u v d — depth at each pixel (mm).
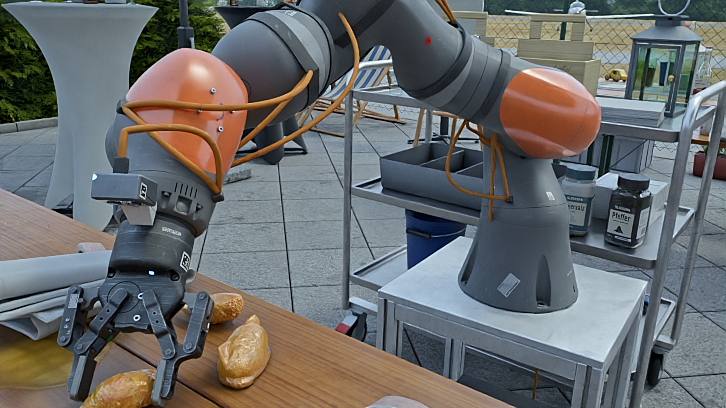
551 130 1028
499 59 1022
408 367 630
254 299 766
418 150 2102
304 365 629
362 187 1943
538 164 1186
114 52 2933
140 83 641
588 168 1557
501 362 1738
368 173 4288
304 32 786
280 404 567
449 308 1155
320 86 824
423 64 974
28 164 4296
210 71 649
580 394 1029
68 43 2806
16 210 1063
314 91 798
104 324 563
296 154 4779
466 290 1212
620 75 3251
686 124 1290
